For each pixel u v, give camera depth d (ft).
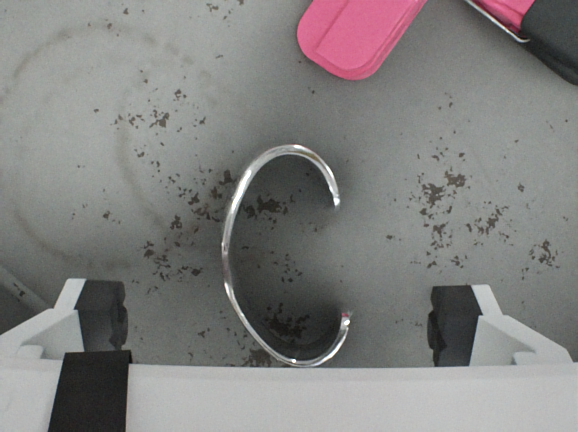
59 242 0.739
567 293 0.710
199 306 0.742
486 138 0.682
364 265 0.719
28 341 0.516
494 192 0.693
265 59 0.681
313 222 0.713
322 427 0.411
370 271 0.720
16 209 0.734
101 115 0.705
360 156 0.695
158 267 0.736
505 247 0.704
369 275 0.721
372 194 0.703
